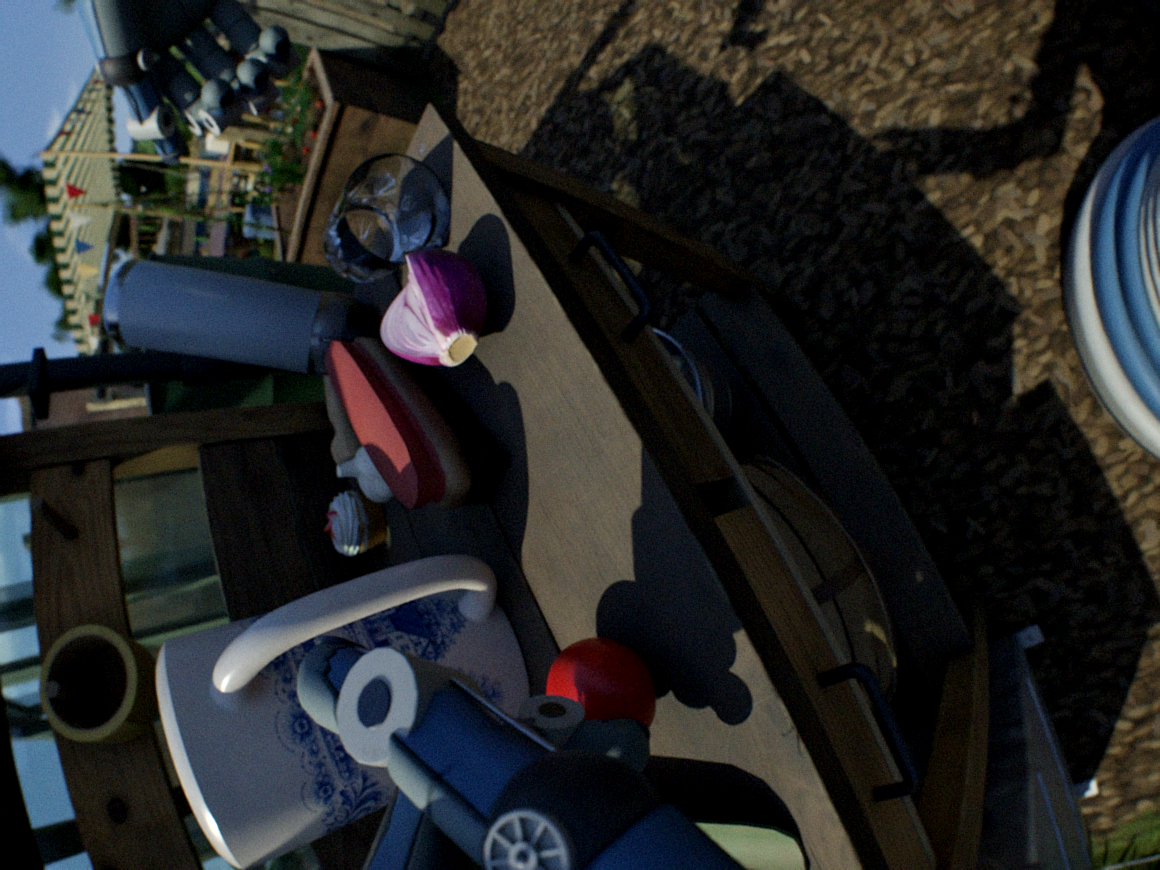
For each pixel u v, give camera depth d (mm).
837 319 858
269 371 528
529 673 316
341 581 476
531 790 76
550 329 245
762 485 694
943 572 796
